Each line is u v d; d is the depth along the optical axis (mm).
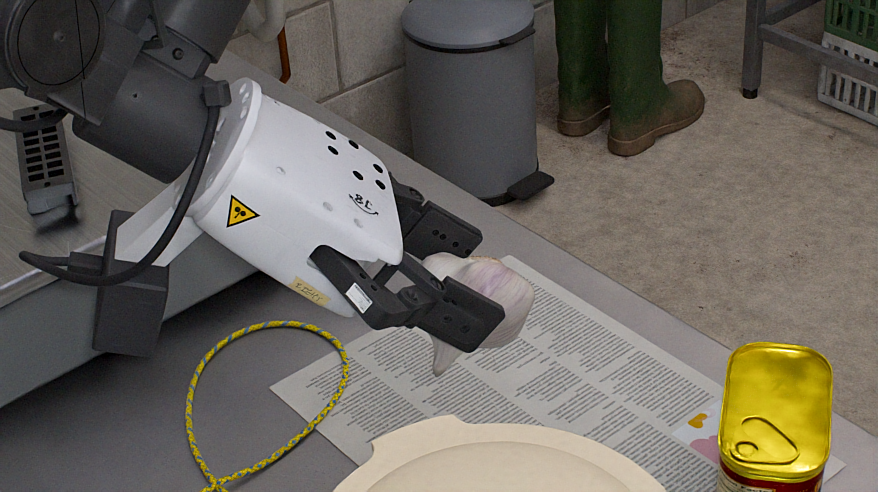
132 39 614
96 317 697
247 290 981
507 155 2611
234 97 681
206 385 898
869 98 2787
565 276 968
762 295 2375
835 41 2793
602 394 862
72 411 886
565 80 2788
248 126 647
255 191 643
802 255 2462
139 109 632
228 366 913
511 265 982
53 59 581
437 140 2600
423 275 687
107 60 607
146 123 635
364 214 674
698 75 3036
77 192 908
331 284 671
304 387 888
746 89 2926
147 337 697
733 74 3029
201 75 658
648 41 2648
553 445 487
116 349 699
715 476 796
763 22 2841
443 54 2483
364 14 2623
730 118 2874
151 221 687
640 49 2645
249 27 2320
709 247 2503
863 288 2370
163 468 836
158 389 898
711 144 2794
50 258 713
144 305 685
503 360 896
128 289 679
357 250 662
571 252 2522
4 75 573
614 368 882
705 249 2499
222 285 956
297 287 670
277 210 647
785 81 2987
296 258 660
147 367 918
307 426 852
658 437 826
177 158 647
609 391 864
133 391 898
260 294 976
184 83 645
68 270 713
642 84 2697
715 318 2333
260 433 856
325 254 663
